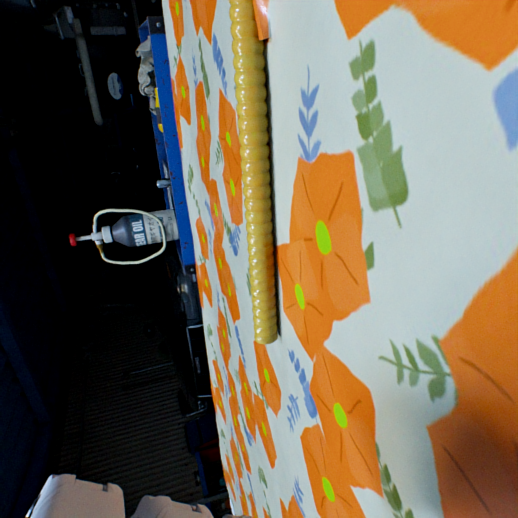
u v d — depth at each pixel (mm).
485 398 91
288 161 183
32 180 5724
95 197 4656
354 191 131
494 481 94
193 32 344
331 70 131
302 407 234
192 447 3966
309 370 209
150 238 1089
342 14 118
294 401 249
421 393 116
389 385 133
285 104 174
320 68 138
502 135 75
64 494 69
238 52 178
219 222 391
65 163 7518
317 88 143
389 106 106
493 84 75
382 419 142
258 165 199
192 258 1033
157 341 5488
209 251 502
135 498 3562
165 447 4026
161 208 3375
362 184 126
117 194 4221
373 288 131
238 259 336
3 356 3629
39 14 1965
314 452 228
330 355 177
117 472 3786
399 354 123
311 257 178
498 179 78
